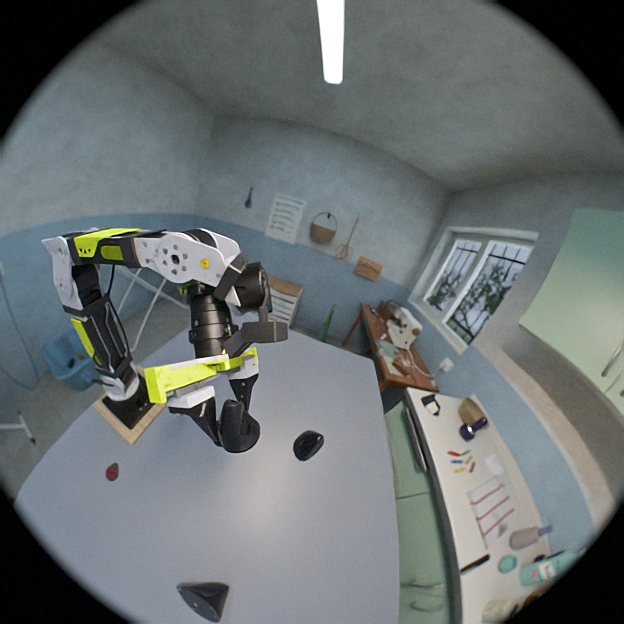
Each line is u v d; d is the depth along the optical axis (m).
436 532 0.223
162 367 0.106
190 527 0.142
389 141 1.080
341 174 1.463
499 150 0.485
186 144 1.061
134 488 0.143
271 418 0.453
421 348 1.410
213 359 0.162
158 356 0.448
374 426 0.534
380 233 1.732
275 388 0.554
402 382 0.973
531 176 0.444
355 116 0.899
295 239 1.870
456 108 0.415
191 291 0.162
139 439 0.233
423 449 0.484
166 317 1.558
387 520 0.251
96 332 0.156
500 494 0.241
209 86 0.610
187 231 0.140
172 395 0.113
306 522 0.231
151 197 1.055
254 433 0.171
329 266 1.996
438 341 1.224
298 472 0.338
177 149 1.007
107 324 0.182
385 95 0.573
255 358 0.256
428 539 0.223
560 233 0.335
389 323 1.626
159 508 0.142
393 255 1.834
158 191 1.096
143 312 1.441
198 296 0.173
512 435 0.411
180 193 1.380
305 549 0.174
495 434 0.493
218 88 0.657
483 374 0.728
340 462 0.390
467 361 0.880
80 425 0.149
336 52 0.308
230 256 0.201
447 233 1.478
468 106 0.352
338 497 0.299
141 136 0.593
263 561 0.132
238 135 1.270
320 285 2.130
